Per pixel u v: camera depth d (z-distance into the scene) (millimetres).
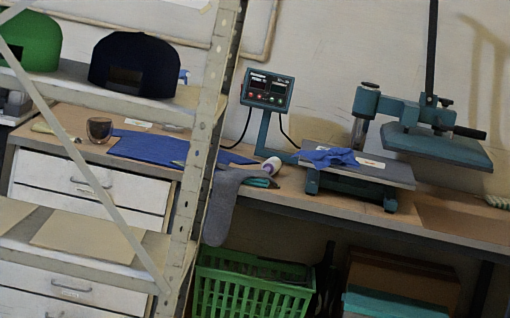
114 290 4096
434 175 4688
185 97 2618
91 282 4098
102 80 2518
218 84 2405
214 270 4199
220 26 2384
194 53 4689
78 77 2584
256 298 4226
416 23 4592
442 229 3971
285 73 4671
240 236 4801
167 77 2530
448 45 4595
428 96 4350
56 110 4574
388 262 4553
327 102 4676
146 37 2547
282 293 4213
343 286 4562
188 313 4360
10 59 2431
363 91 4372
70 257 2533
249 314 4244
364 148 4695
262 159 4478
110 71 2659
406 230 3956
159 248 2731
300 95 4681
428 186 4634
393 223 3956
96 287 4099
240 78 4690
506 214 4425
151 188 4021
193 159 2436
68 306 4121
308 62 4655
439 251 4739
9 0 4718
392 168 4175
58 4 4703
